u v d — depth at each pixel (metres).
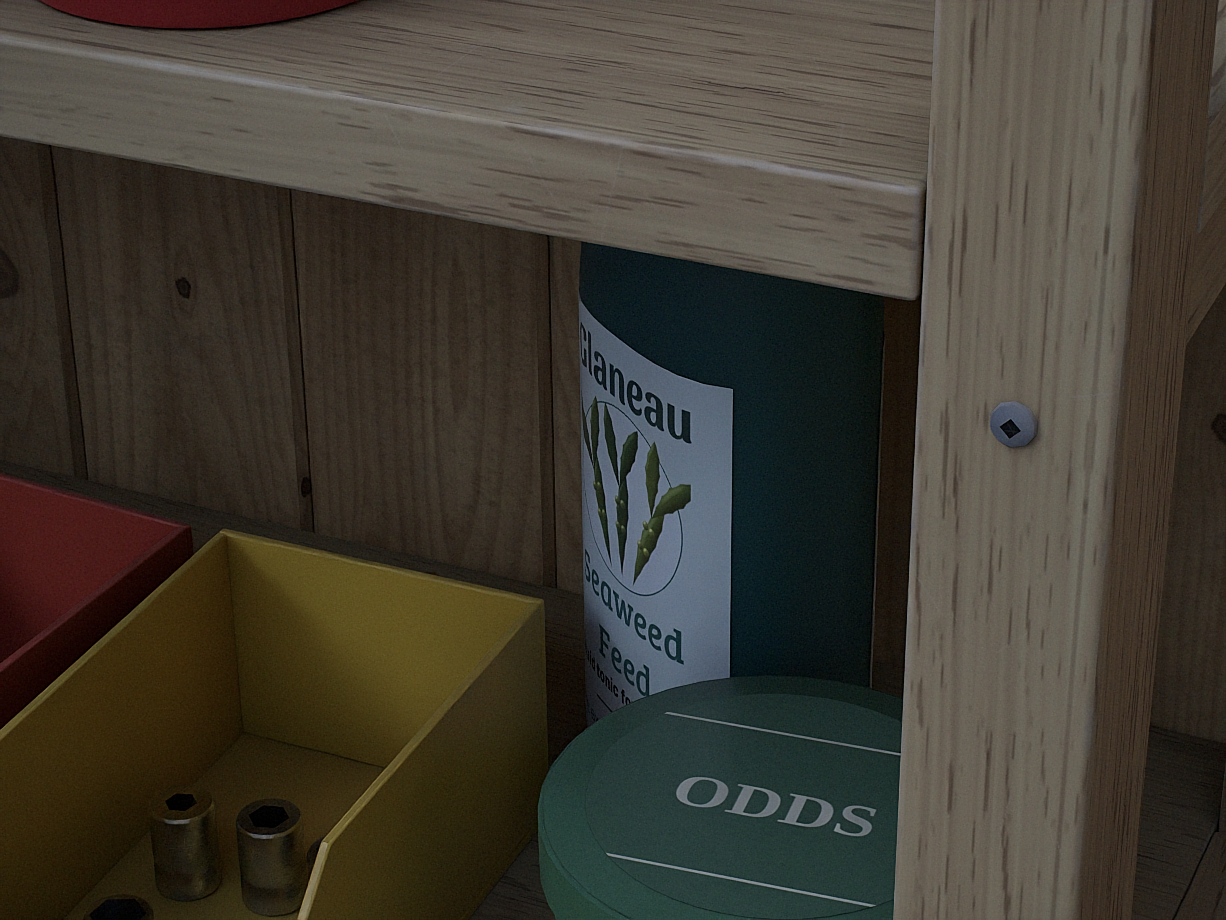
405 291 0.977
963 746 0.512
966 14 0.449
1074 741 0.502
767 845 0.731
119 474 1.072
